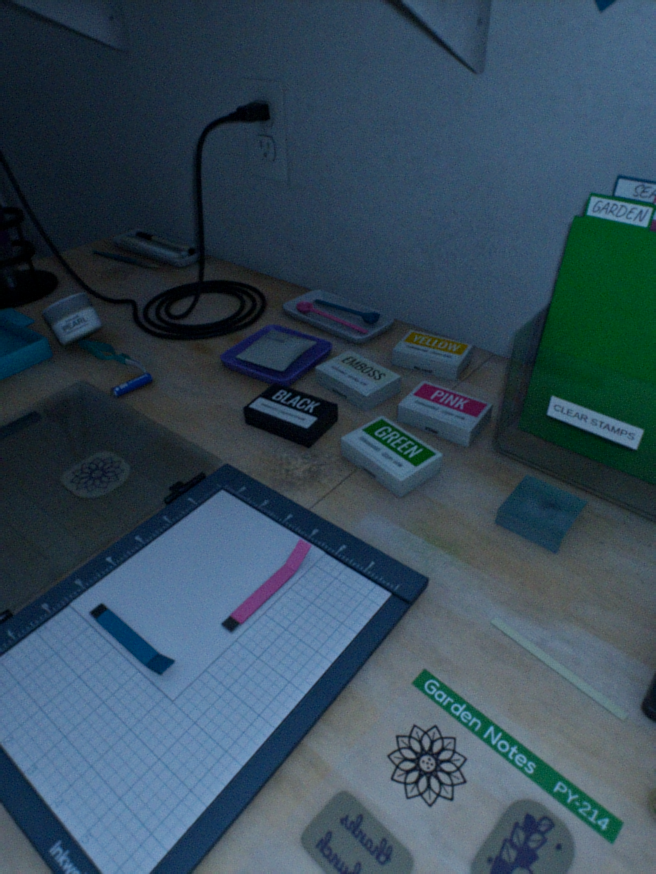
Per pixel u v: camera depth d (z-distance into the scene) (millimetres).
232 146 773
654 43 432
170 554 418
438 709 335
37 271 847
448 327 691
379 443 499
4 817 292
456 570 415
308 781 306
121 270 863
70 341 653
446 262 649
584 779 304
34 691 337
